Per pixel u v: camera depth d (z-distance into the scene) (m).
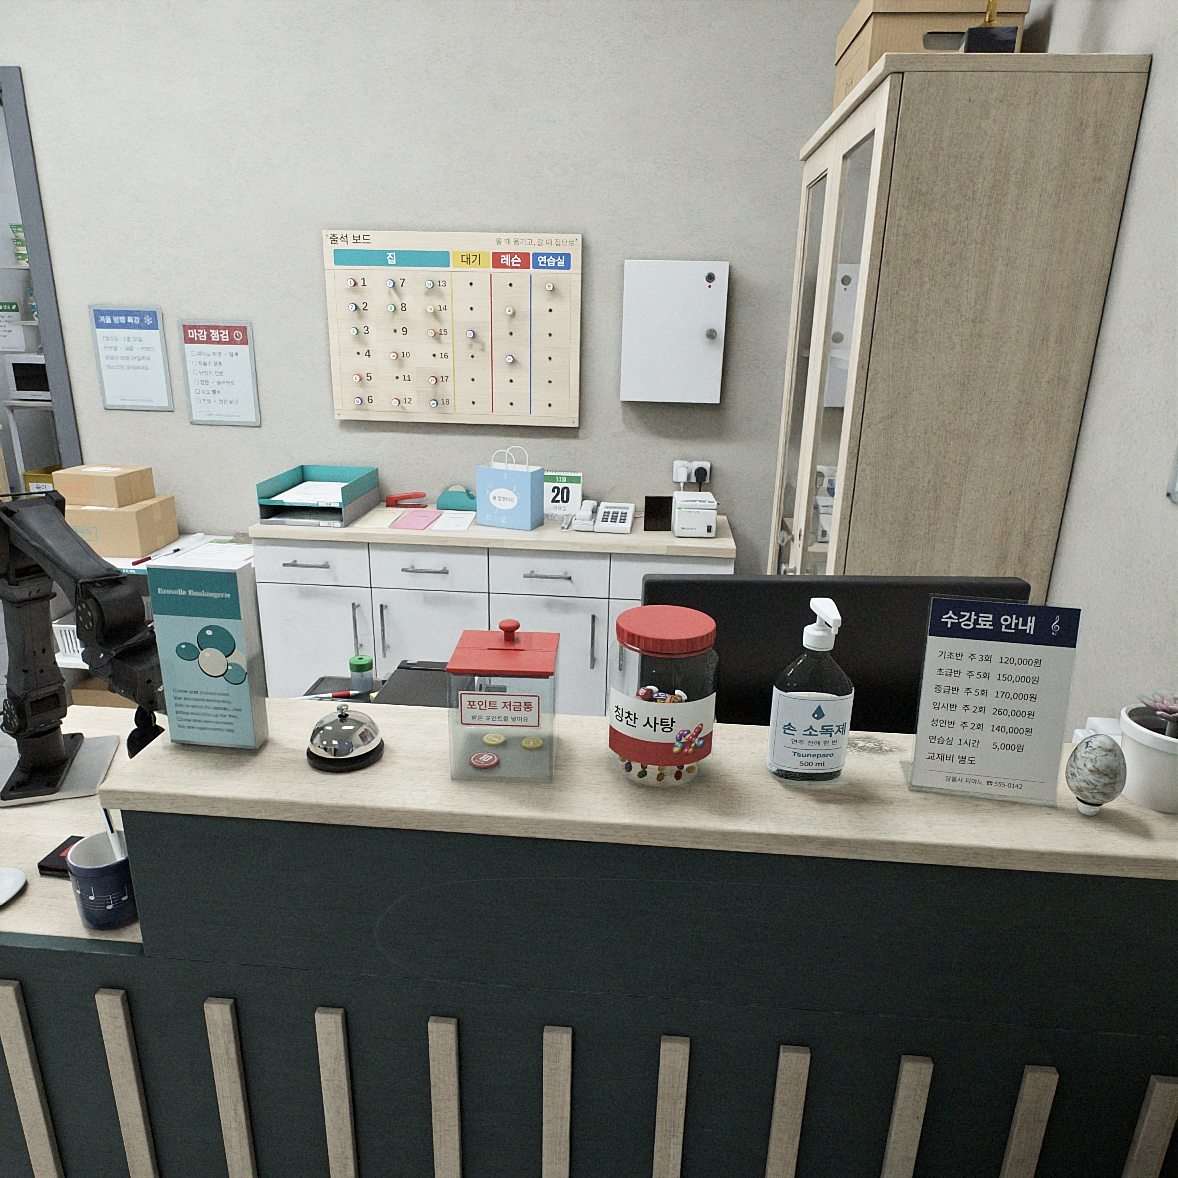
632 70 2.383
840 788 0.911
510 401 2.659
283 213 2.575
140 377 2.759
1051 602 1.461
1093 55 1.230
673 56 2.364
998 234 1.311
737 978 0.924
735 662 1.105
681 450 2.694
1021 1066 0.929
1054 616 0.862
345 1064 0.993
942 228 1.315
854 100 1.441
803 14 2.308
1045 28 1.584
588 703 2.561
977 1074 0.937
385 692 1.193
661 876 0.892
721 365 2.517
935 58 1.247
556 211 2.510
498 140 2.465
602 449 2.713
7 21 2.475
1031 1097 0.926
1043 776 0.884
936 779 0.903
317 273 2.620
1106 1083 0.927
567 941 0.927
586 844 0.888
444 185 2.514
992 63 1.243
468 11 2.371
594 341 2.614
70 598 1.078
